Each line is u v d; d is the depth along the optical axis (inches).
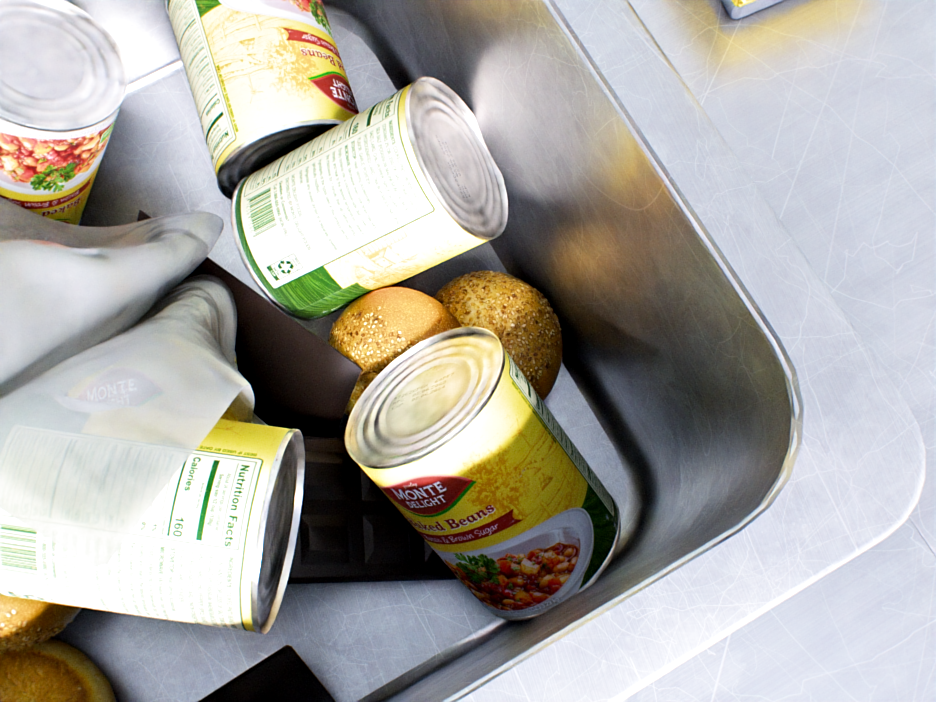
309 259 18.89
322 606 20.02
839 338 13.51
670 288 15.61
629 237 16.09
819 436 13.15
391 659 19.77
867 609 12.63
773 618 12.59
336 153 18.42
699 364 15.96
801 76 14.57
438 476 16.39
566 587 17.86
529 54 16.25
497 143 19.49
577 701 12.26
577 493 17.71
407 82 22.83
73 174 19.35
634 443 20.50
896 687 12.40
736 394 15.19
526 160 18.54
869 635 12.55
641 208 15.22
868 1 14.92
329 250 18.70
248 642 19.82
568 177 17.16
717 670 12.42
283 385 20.06
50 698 18.32
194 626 19.88
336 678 19.67
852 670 12.44
